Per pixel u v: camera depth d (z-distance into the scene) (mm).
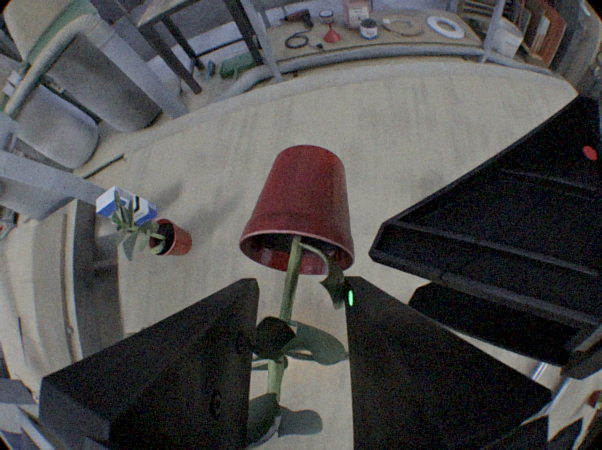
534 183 50
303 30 1386
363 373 63
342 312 328
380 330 51
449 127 351
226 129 430
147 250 411
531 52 1090
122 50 759
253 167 401
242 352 81
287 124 407
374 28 1171
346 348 316
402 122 369
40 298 484
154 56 2040
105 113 1177
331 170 126
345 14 1220
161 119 1548
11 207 468
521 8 760
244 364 82
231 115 436
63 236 505
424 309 93
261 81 1579
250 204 387
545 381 212
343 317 326
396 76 410
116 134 1657
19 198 452
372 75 420
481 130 338
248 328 92
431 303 93
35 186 449
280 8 1801
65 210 536
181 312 64
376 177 358
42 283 491
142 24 928
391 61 1426
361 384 65
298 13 1360
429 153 349
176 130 483
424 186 341
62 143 1282
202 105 1640
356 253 341
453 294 89
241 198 393
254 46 1368
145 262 407
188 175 425
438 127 355
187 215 407
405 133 364
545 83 335
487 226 56
